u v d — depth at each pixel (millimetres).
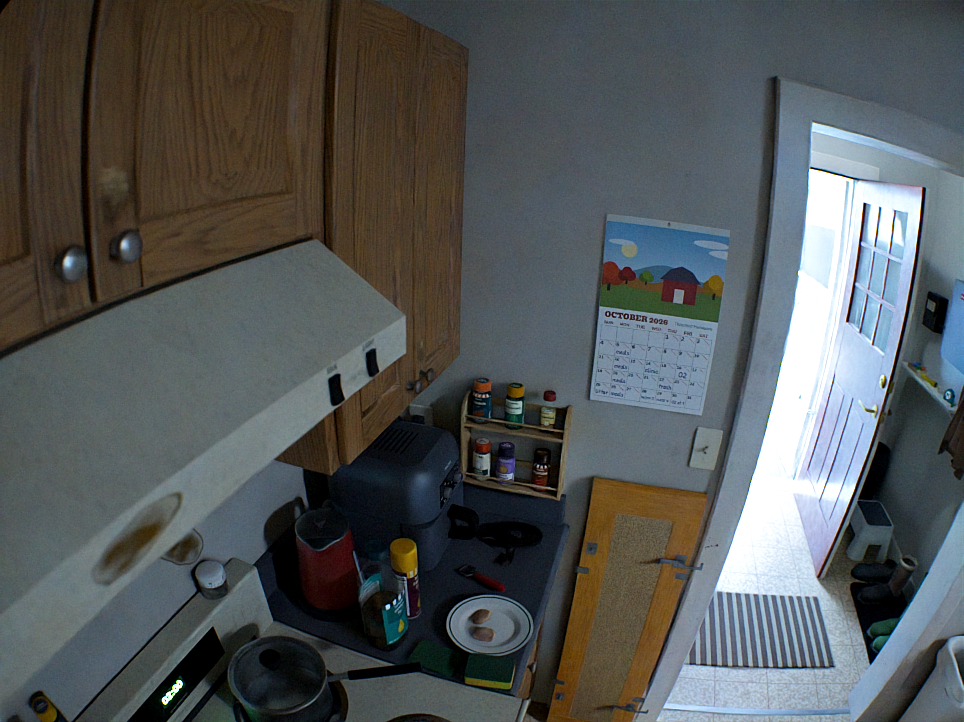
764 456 3635
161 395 381
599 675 1588
